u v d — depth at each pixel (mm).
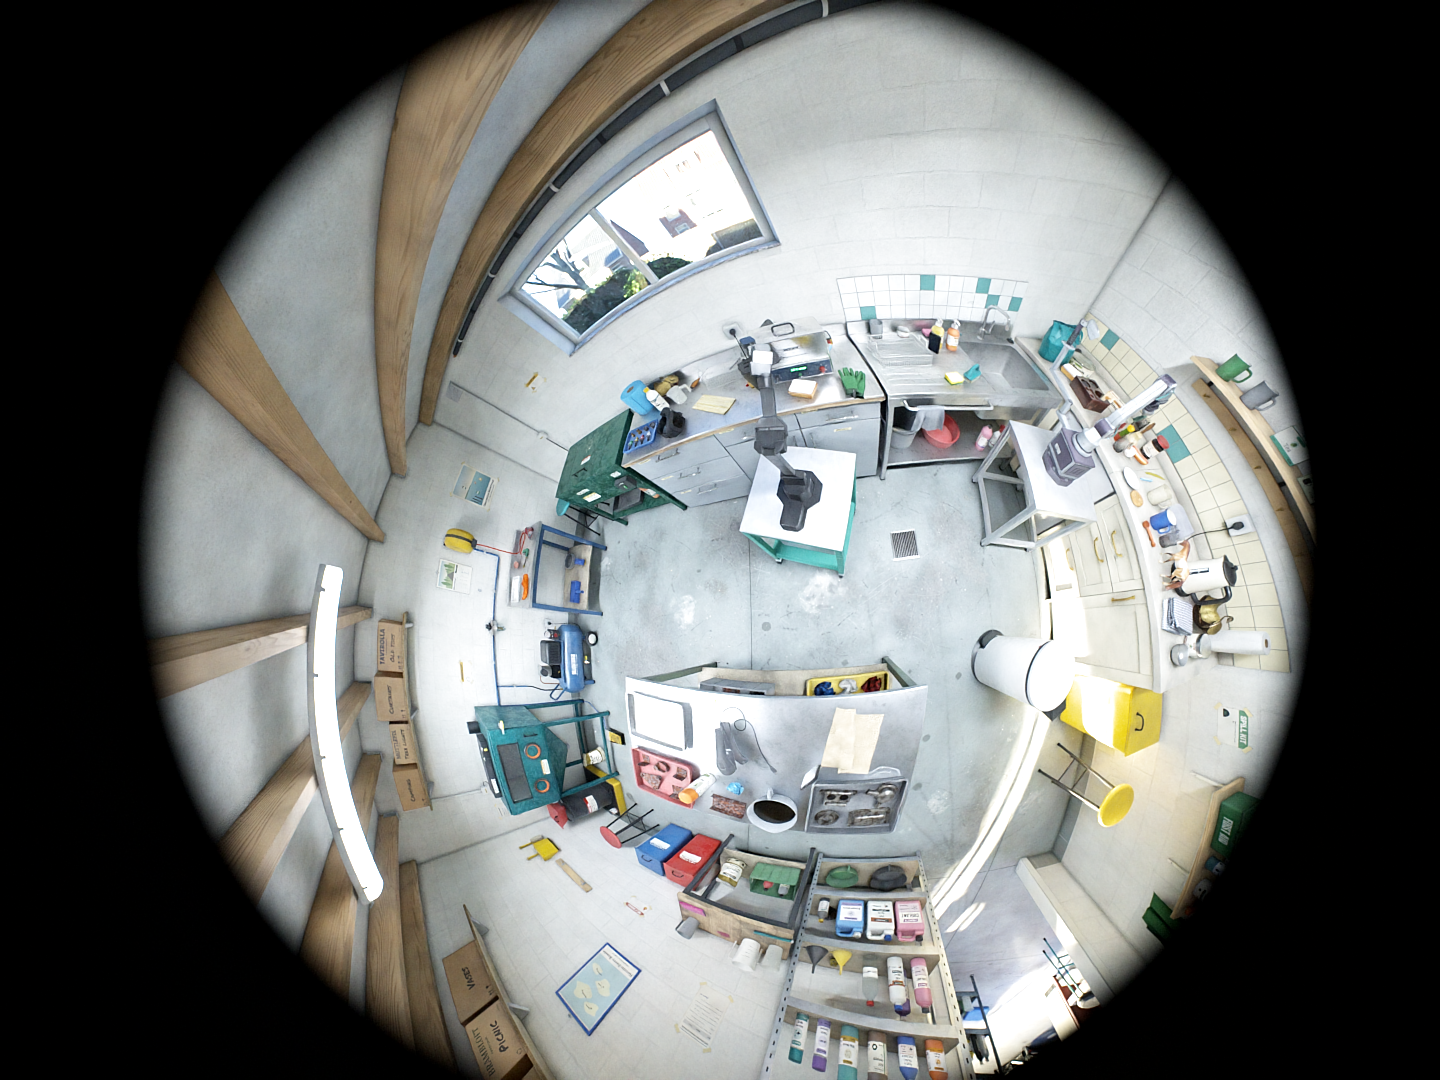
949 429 1217
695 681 1909
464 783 750
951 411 1226
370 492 472
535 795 1038
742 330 1102
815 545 1061
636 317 943
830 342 858
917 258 384
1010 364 574
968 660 1069
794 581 1777
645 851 1077
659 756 928
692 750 897
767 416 723
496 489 1844
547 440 1873
